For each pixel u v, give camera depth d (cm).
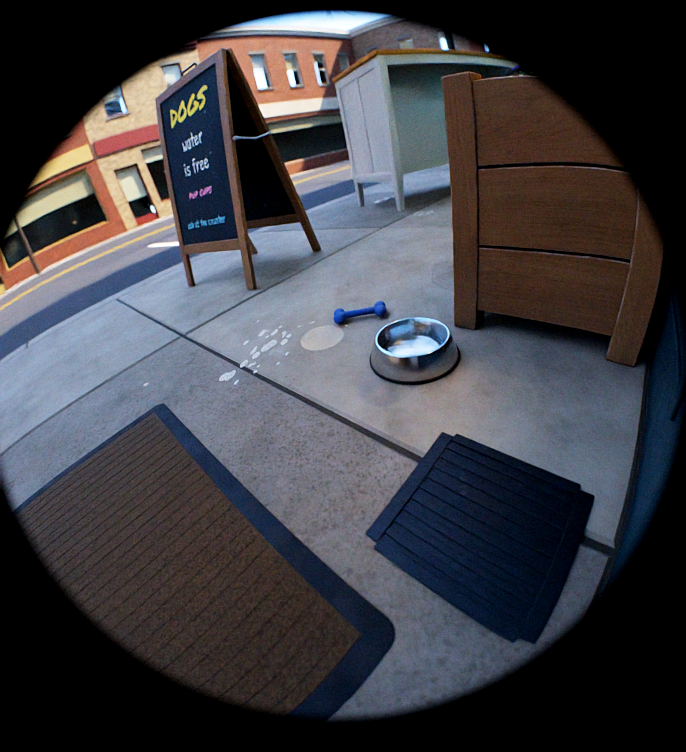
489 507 37.2
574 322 53.3
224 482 49.8
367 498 42.7
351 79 172.5
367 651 27.9
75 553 42.7
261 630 31.2
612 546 29.6
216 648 30.1
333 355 74.1
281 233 218.3
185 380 80.2
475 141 47.7
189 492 49.3
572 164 41.7
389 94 154.7
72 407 83.1
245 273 125.6
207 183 120.4
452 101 46.0
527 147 43.2
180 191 133.4
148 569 39.3
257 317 103.4
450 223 146.2
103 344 119.7
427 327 67.7
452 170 53.1
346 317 85.7
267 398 66.2
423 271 103.9
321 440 53.2
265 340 88.4
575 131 37.0
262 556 38.4
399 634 28.9
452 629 28.1
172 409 70.7
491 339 65.4
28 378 112.9
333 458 49.5
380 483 44.1
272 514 43.6
